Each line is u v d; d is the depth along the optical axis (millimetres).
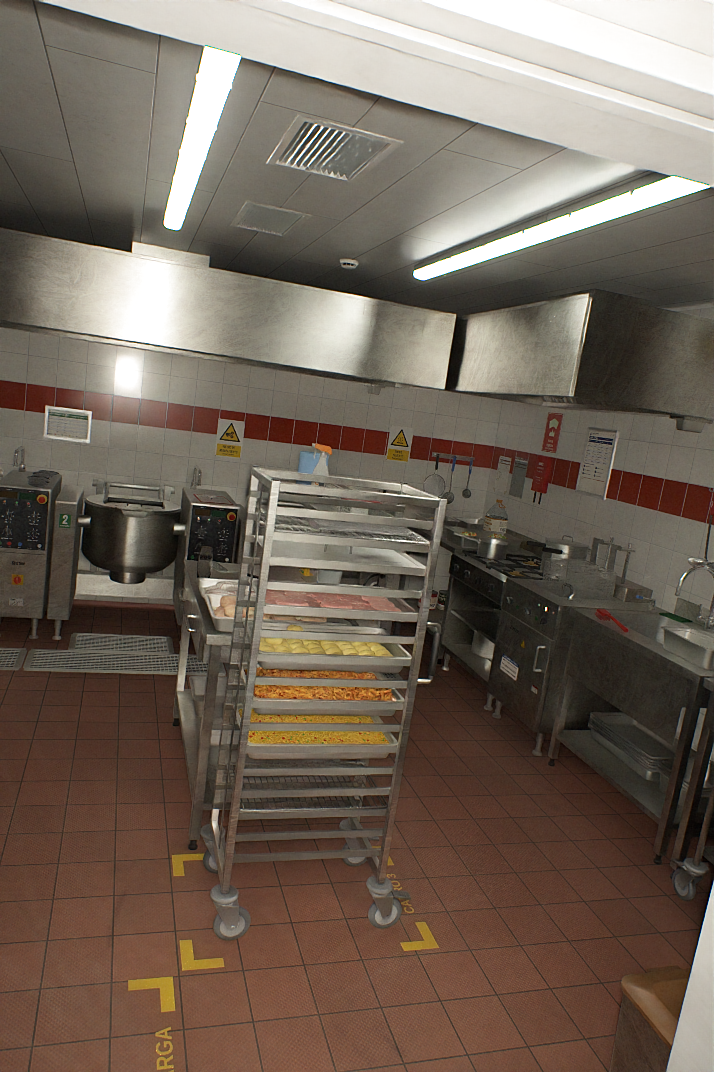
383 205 3167
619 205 2499
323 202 3254
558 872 3144
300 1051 2102
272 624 2655
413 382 4999
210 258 5066
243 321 4614
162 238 4598
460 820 3446
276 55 834
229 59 1795
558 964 2596
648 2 747
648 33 754
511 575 4695
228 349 4623
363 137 2419
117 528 4922
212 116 2188
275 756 2441
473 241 3567
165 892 2677
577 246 3386
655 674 3381
